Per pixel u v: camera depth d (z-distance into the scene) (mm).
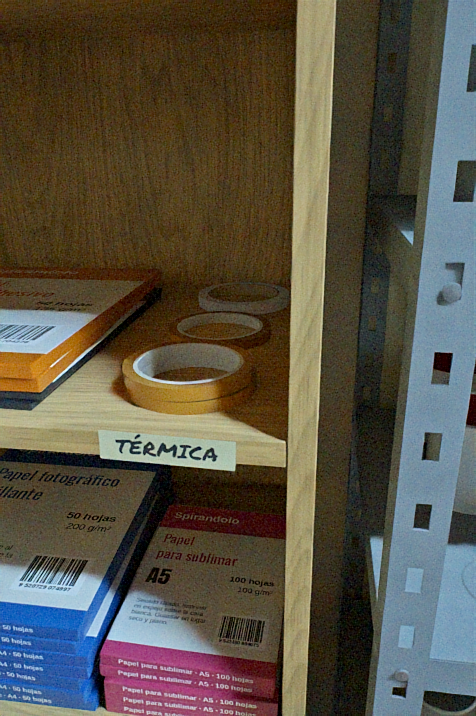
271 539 610
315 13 254
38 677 487
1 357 383
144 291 591
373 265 683
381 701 403
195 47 621
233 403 382
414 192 667
